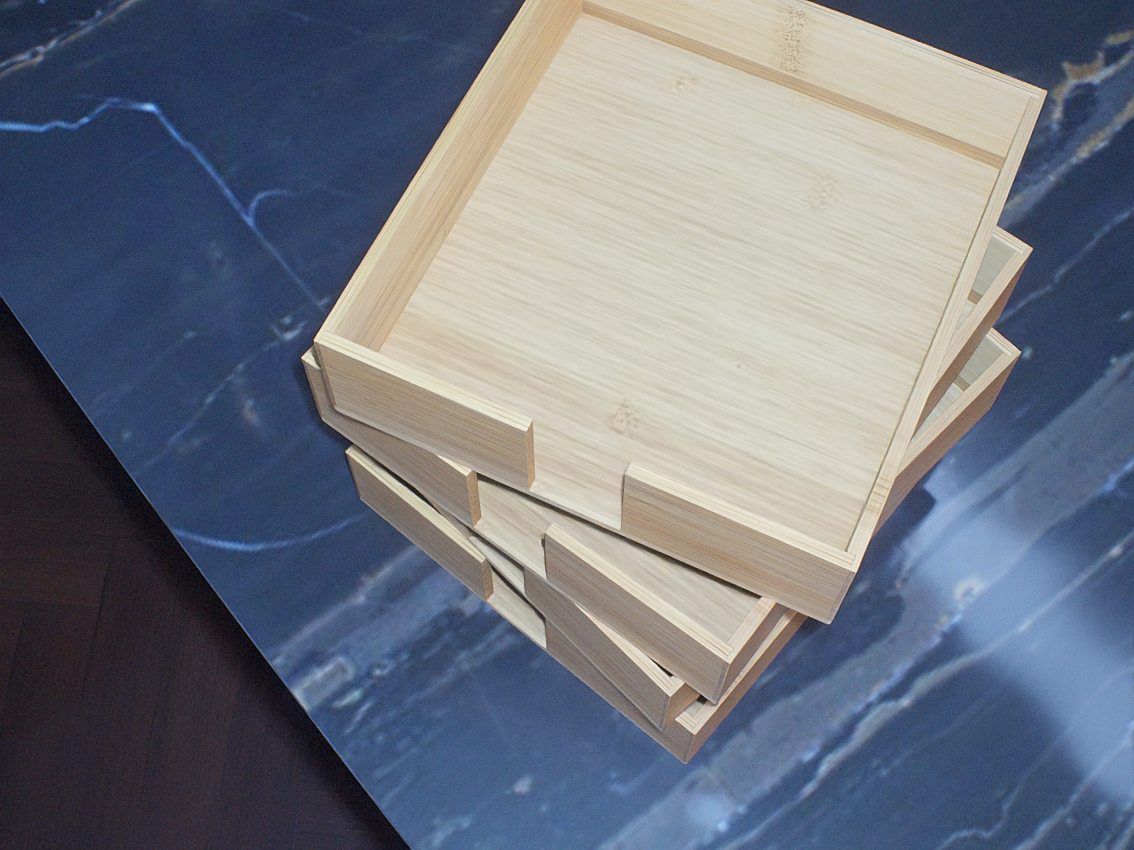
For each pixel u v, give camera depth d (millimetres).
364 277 504
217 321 726
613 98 591
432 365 542
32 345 1586
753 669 613
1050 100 781
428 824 625
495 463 514
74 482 1519
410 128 773
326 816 1377
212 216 752
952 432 613
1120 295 731
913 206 569
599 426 531
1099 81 786
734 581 509
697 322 548
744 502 519
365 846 1366
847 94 580
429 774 634
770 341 545
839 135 583
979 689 648
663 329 547
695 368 541
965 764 634
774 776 633
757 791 630
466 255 561
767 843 621
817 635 659
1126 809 625
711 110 588
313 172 762
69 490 1515
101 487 1516
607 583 517
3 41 802
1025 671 651
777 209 569
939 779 632
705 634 503
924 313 550
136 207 754
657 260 559
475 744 640
